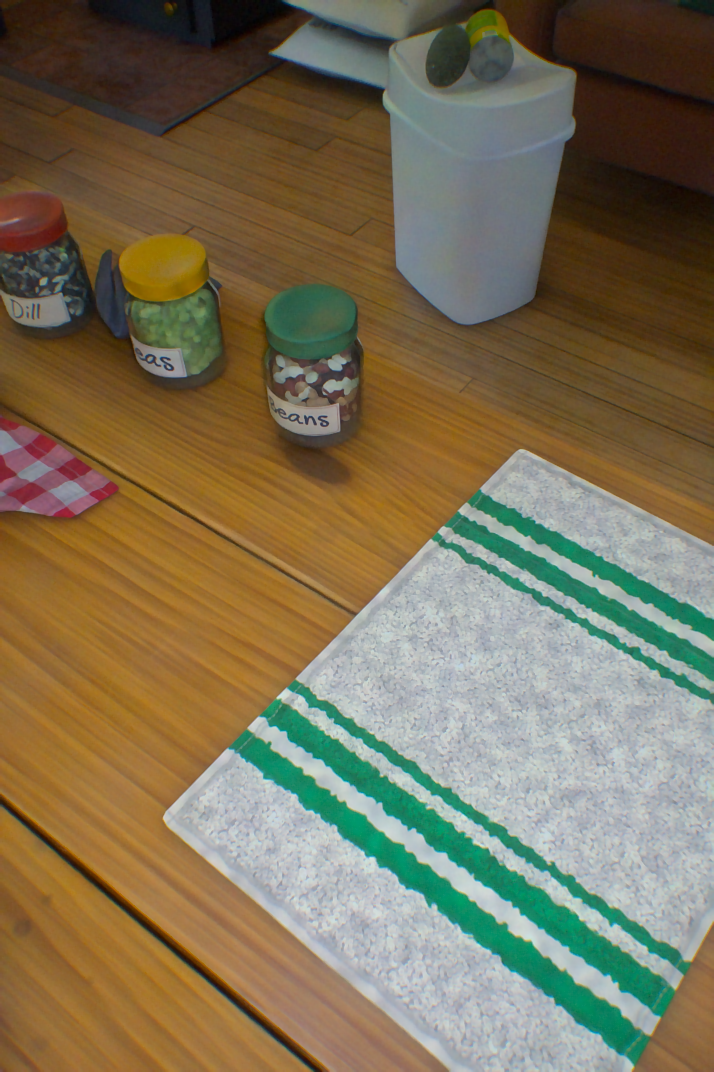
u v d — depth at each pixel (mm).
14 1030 380
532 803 433
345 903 406
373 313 1875
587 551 528
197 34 2637
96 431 605
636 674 476
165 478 576
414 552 535
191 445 595
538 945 393
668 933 395
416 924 399
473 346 1803
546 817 429
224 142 2330
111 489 569
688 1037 374
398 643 491
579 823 427
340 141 2323
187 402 621
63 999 387
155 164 2267
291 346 532
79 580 527
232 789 440
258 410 614
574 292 1906
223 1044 375
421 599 509
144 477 577
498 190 1616
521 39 1879
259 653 494
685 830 424
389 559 533
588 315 1858
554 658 483
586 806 432
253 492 568
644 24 1738
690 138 1822
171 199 2164
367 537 543
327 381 557
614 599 506
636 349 1788
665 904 403
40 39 2714
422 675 478
